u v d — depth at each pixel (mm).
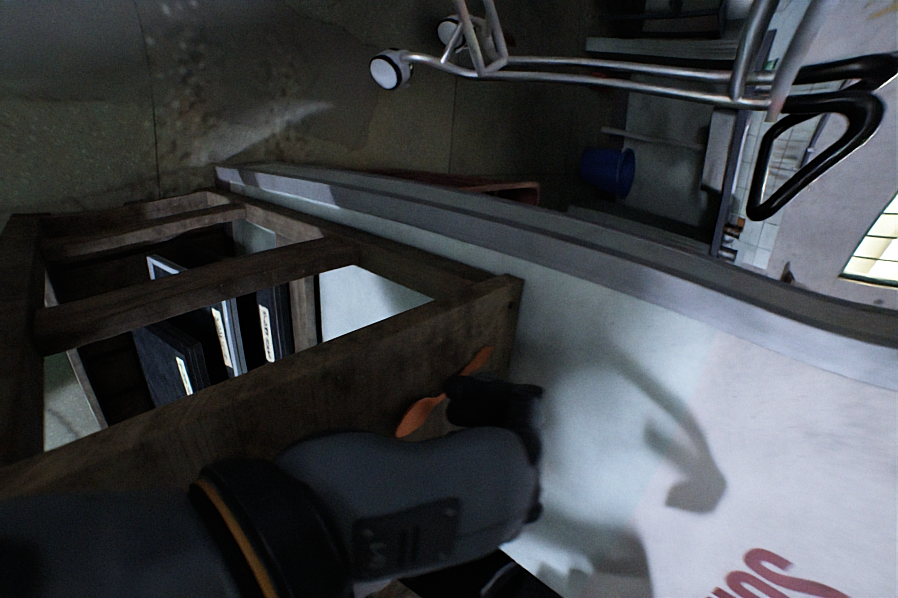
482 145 1423
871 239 1625
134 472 138
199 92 673
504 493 147
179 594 69
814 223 1647
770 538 248
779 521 241
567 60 837
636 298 288
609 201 2452
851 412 199
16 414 146
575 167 2058
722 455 263
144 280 679
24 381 169
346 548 118
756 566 259
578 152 2032
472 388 222
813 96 501
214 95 700
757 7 467
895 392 185
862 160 1486
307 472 117
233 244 779
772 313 217
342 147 1002
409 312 269
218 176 756
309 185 528
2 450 128
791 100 515
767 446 237
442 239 400
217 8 628
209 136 731
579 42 1693
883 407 190
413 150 1190
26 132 507
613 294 300
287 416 199
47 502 75
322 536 102
